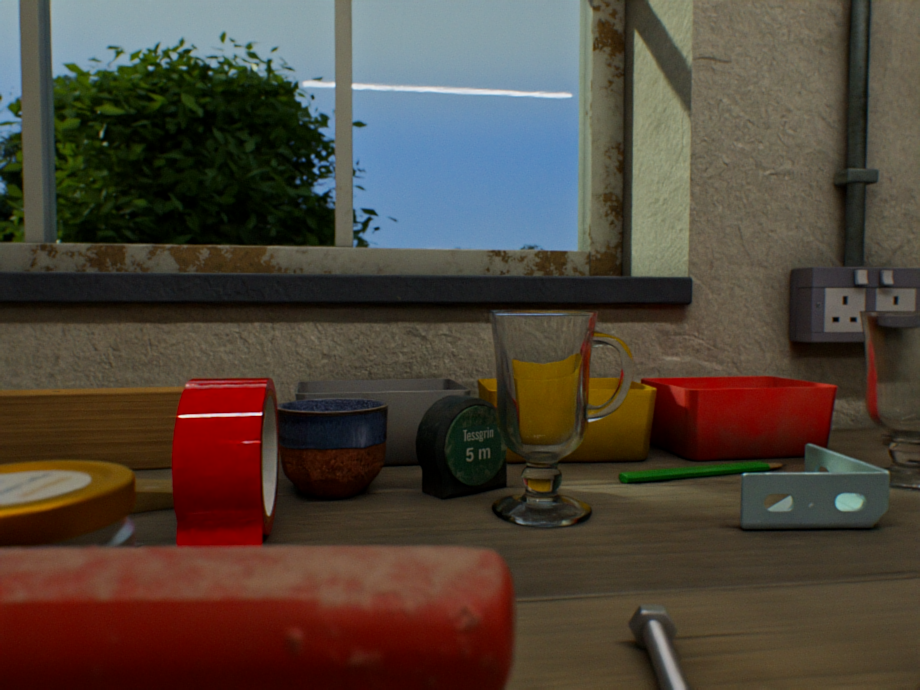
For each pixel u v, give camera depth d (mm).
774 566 384
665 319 798
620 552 406
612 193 989
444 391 626
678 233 823
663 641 271
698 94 791
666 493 537
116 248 900
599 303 772
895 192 831
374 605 149
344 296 731
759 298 812
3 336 701
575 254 985
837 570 378
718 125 796
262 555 168
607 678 267
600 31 976
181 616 147
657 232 881
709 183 797
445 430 514
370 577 156
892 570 378
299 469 508
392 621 148
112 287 699
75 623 145
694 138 792
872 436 782
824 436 667
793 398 655
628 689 259
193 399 405
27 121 887
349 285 731
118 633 145
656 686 261
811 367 826
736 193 803
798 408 658
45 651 145
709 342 806
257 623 147
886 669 273
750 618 319
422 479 539
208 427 394
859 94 793
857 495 480
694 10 785
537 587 354
